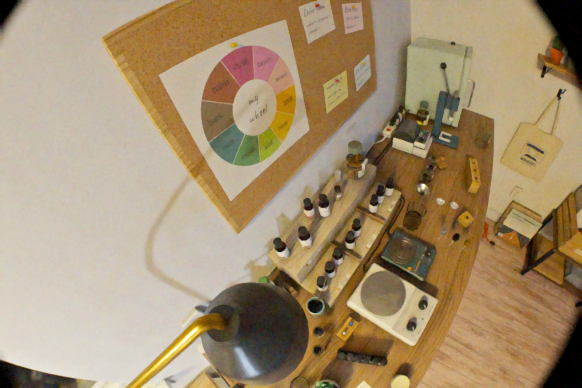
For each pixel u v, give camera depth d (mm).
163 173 355
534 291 878
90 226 282
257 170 511
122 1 182
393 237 702
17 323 186
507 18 494
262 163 514
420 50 806
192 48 285
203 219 465
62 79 177
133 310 399
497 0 469
